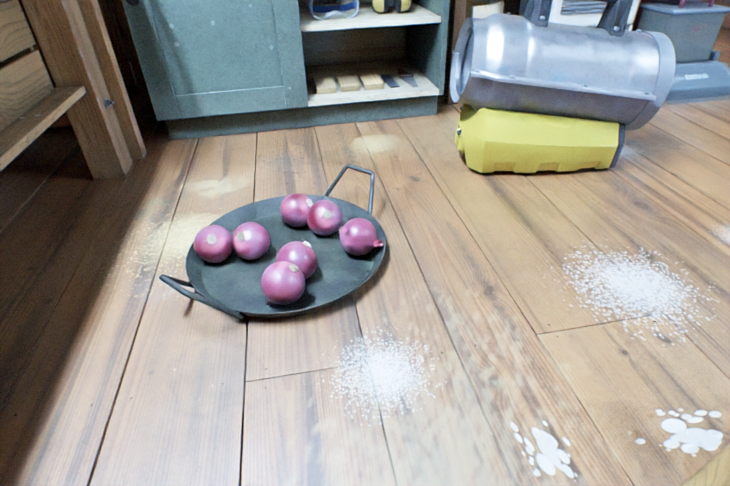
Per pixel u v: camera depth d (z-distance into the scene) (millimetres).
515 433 598
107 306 829
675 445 576
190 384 681
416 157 1305
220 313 805
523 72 1019
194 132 1470
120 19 1622
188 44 1286
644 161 1240
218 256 888
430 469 564
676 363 681
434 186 1160
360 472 563
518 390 654
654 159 1249
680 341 716
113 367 712
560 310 783
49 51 1061
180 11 1236
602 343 719
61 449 599
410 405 640
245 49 1320
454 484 548
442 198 1110
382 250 898
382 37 1796
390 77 1616
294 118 1502
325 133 1476
